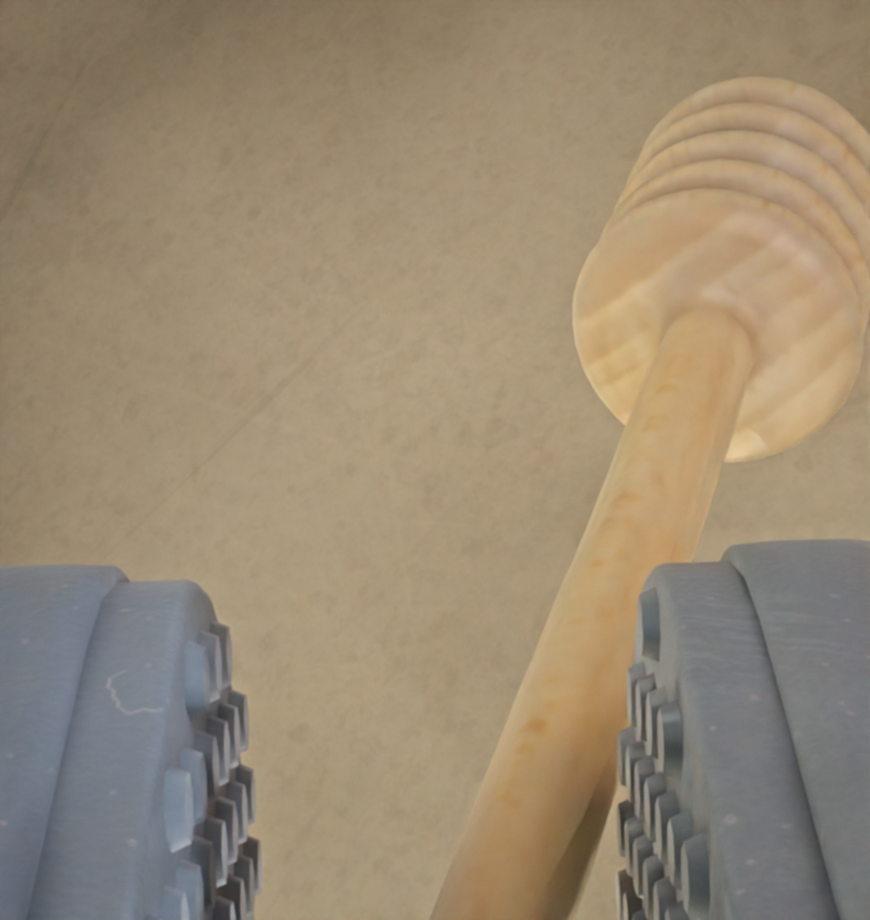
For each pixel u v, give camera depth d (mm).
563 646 116
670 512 128
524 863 101
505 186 439
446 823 388
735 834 73
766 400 153
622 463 132
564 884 102
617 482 130
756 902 70
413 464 420
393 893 386
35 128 491
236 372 444
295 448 431
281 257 452
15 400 462
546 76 446
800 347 150
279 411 436
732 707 79
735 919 70
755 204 147
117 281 465
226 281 454
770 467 393
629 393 155
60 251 474
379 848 391
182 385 447
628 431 136
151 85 484
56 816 73
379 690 403
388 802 394
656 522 126
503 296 428
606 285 151
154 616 85
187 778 78
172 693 80
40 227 479
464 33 458
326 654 410
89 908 69
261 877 106
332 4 474
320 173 457
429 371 427
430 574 409
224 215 461
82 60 494
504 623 400
